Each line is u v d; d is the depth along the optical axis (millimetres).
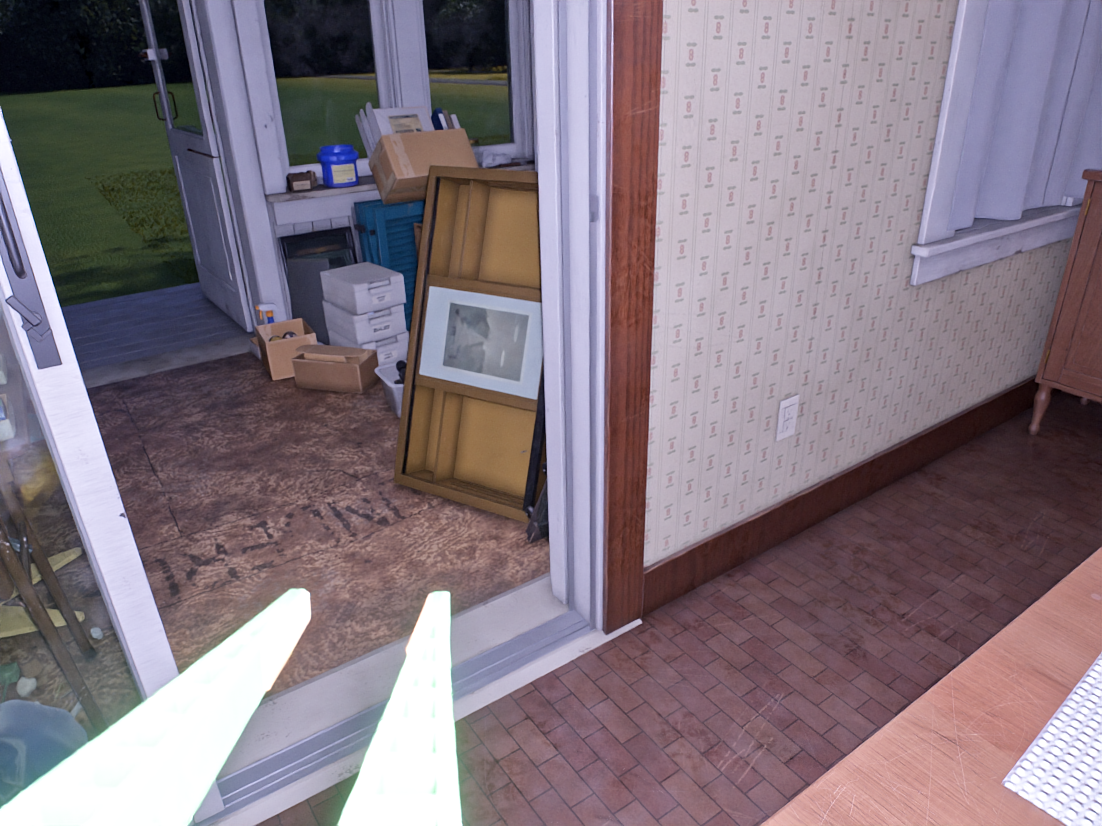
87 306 4310
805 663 1727
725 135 1492
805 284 1809
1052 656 699
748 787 1440
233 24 3065
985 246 2223
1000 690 664
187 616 1910
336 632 1851
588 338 1525
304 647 1805
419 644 167
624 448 1618
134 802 114
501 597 1942
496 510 2280
